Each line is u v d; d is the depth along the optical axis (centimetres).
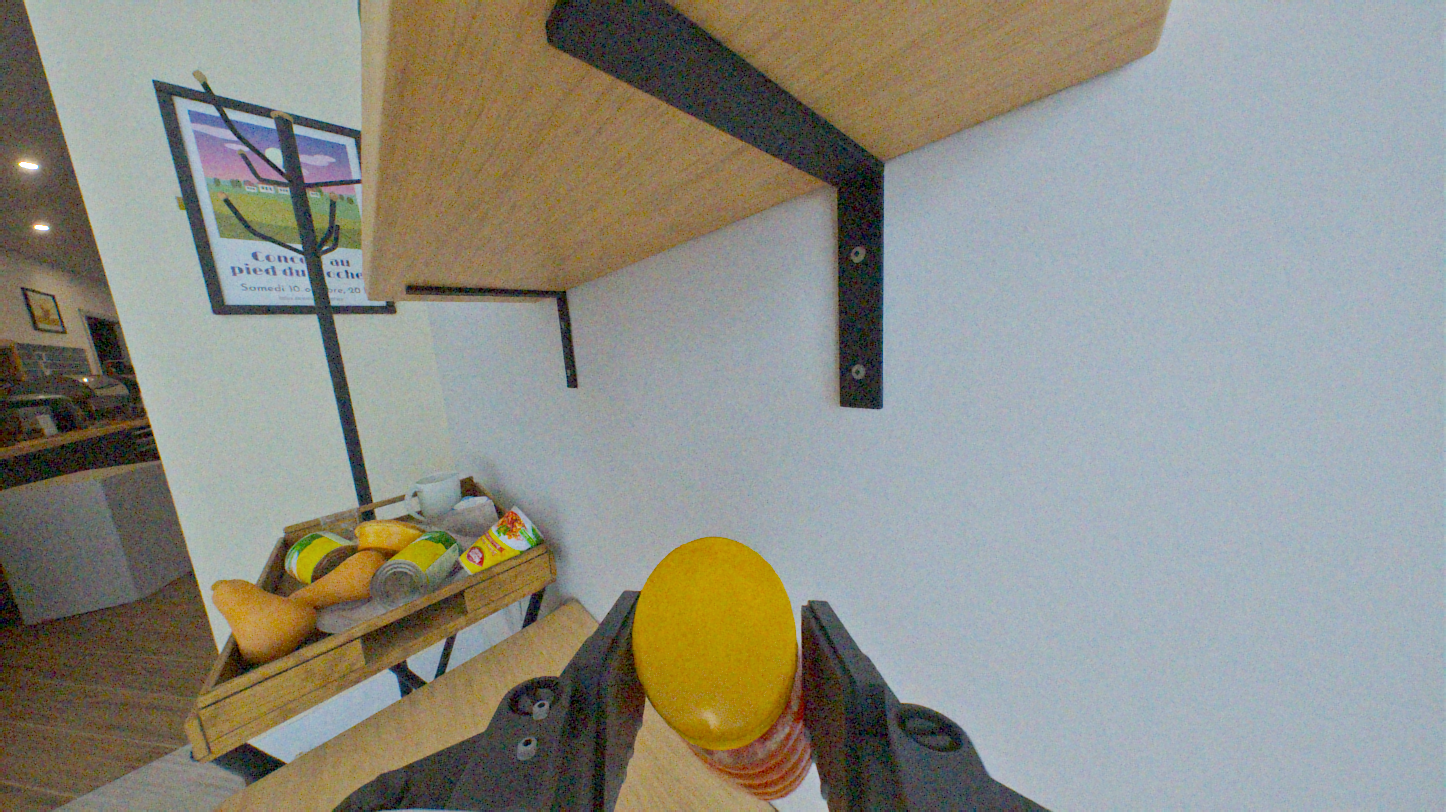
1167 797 14.9
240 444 107.2
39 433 263.0
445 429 142.2
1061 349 15.2
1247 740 13.2
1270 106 11.1
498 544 55.3
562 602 69.9
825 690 7.8
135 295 93.9
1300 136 10.8
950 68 12.2
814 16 9.7
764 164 17.7
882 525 21.9
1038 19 10.4
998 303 16.4
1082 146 13.9
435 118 12.4
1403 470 10.5
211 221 100.7
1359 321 10.6
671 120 13.6
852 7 9.5
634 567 46.0
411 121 12.4
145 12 92.6
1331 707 11.9
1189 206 12.4
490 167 15.8
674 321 33.1
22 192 260.6
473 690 47.3
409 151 14.1
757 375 27.1
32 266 376.8
